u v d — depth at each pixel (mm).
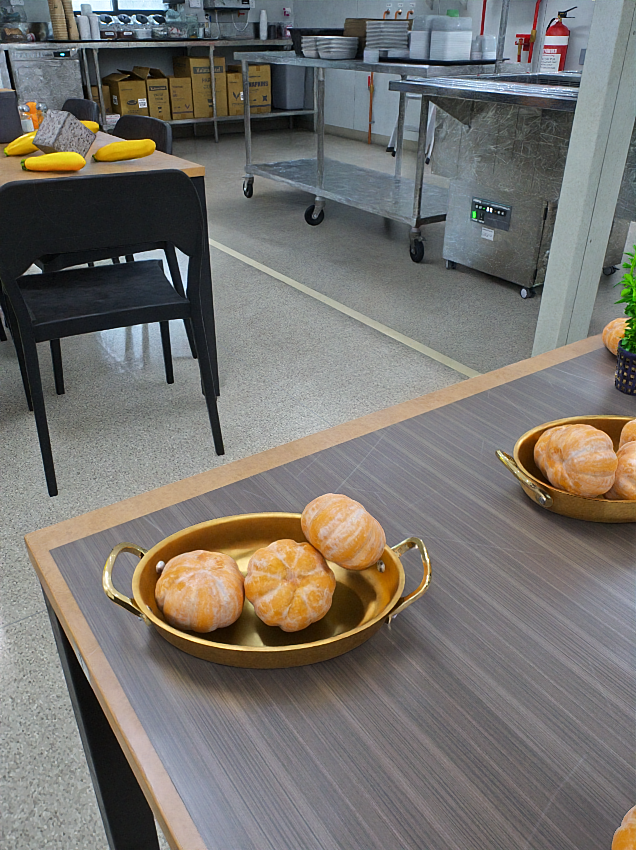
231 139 7196
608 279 3361
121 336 2741
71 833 1071
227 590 444
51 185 1466
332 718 404
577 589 496
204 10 6923
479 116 2998
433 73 3137
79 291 1869
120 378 2422
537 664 439
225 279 3343
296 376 2440
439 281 3328
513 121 2862
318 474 621
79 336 2740
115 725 407
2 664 1351
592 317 2932
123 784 673
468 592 493
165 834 364
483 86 2662
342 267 3510
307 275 3399
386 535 548
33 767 1165
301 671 433
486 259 3229
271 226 4196
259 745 389
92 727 616
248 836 346
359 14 6627
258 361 2546
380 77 6633
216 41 6529
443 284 3290
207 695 418
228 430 2119
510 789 367
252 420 2173
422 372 2471
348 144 6935
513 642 454
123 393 2326
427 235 4033
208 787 368
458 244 3348
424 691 421
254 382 2399
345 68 3558
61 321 1684
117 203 1542
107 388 2357
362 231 4104
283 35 7473
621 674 432
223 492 597
